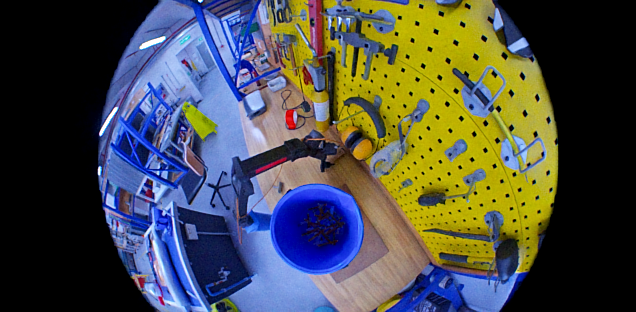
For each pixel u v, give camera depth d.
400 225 0.541
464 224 0.195
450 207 0.239
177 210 0.590
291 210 0.440
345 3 0.170
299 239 0.475
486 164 0.120
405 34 0.142
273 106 0.940
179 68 1.461
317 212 0.582
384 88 0.283
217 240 0.920
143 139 0.508
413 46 0.149
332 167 0.696
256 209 1.427
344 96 0.462
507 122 0.058
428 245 0.384
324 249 0.473
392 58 0.150
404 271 0.423
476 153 0.138
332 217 0.514
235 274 0.796
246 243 1.216
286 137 0.793
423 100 0.205
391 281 0.406
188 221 0.669
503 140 0.074
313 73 0.368
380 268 0.450
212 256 0.700
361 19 0.123
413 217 0.429
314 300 0.907
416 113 0.220
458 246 0.218
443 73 0.134
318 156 0.593
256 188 1.552
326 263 0.313
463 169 0.178
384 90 0.287
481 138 0.119
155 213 0.316
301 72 0.676
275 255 1.176
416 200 0.401
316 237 0.529
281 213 0.372
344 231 0.525
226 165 1.713
